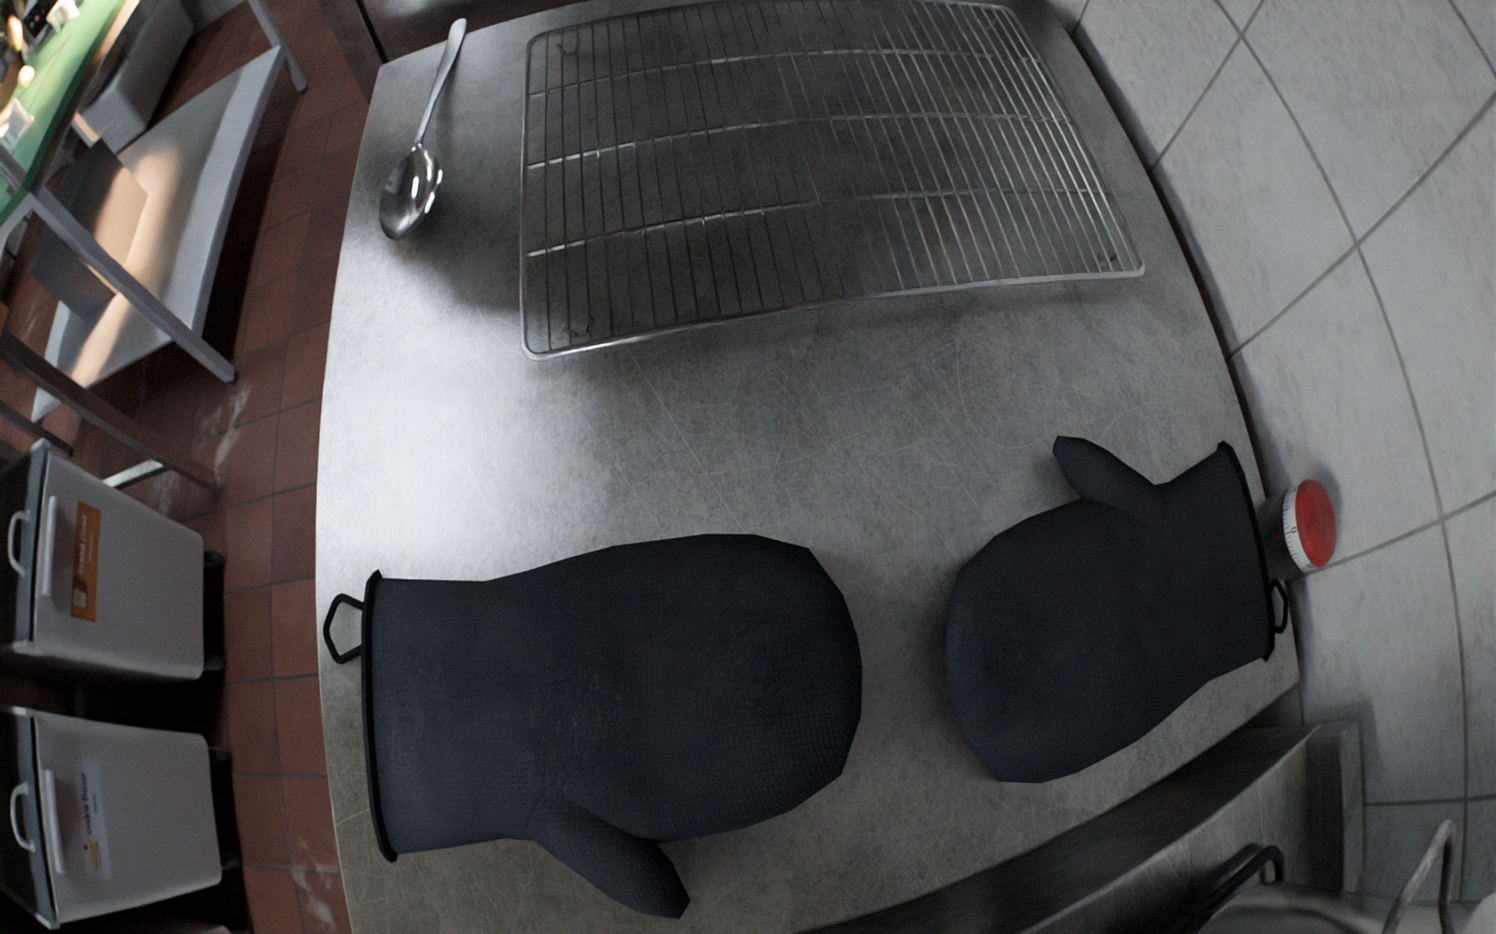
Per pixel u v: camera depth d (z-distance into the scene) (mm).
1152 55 450
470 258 401
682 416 372
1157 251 427
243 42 1747
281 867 978
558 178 420
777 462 365
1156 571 327
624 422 370
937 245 412
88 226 947
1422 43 140
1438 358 203
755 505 358
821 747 297
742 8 481
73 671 674
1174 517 338
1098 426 379
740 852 306
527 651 311
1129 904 268
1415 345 225
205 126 1291
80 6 670
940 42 480
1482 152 117
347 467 357
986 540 356
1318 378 338
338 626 329
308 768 1050
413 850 284
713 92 447
